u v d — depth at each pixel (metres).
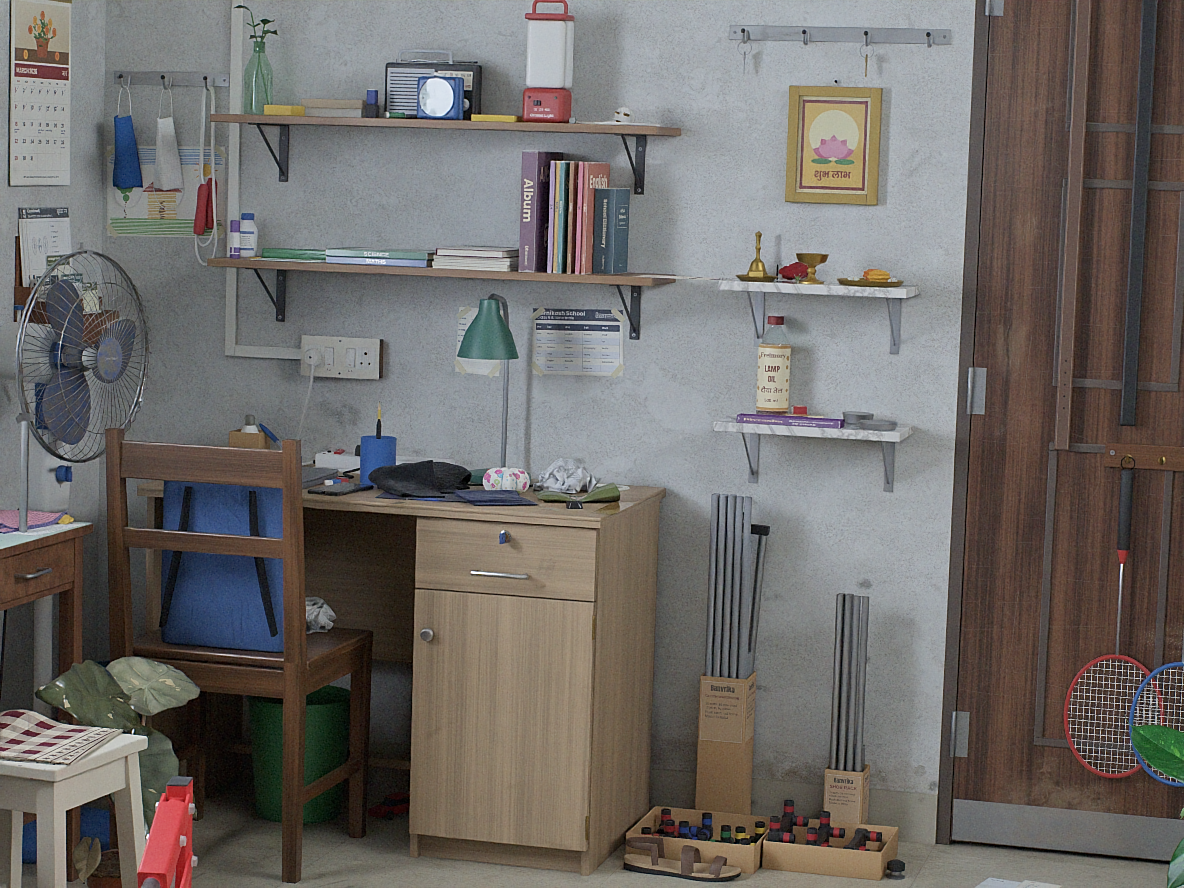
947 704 5.734
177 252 6.114
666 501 5.859
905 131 5.638
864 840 5.626
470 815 5.460
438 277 5.950
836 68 5.665
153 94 6.092
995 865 5.609
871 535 5.743
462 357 5.684
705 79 5.743
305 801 5.343
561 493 5.579
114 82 6.112
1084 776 5.670
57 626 6.059
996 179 5.598
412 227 5.955
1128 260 5.540
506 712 5.417
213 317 6.105
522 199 5.658
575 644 5.363
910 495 5.712
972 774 5.735
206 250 6.094
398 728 6.081
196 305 6.114
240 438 5.981
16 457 5.816
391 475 5.583
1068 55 5.532
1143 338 5.548
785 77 5.696
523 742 5.414
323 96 5.981
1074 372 5.593
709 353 5.800
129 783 4.531
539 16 5.675
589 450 5.895
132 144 6.086
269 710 5.731
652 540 5.781
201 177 6.034
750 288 5.558
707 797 5.766
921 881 5.465
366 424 6.030
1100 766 5.659
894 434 5.506
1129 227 5.533
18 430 5.817
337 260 5.794
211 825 5.728
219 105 6.051
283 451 5.167
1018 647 5.682
